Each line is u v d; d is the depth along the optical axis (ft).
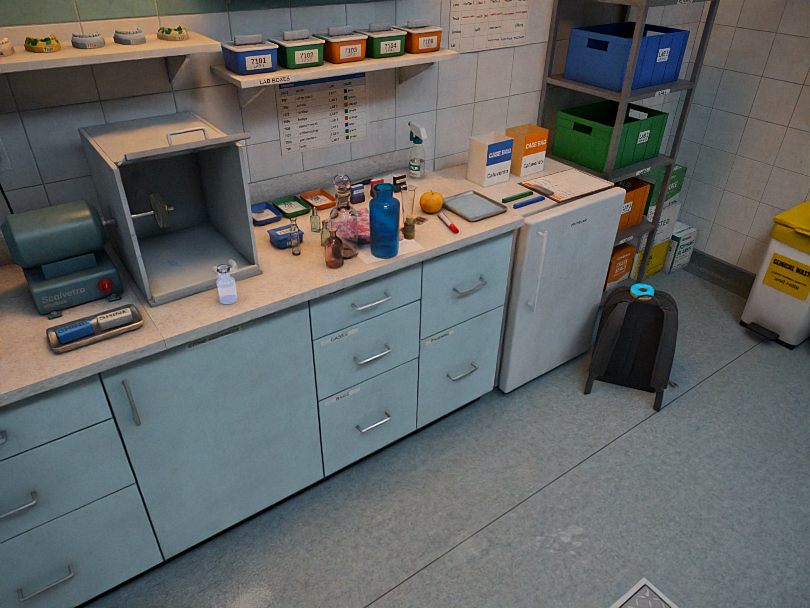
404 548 6.410
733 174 10.548
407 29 6.378
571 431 7.910
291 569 6.183
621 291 8.239
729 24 9.833
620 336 8.243
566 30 8.435
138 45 4.880
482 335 7.326
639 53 7.689
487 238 6.533
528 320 7.766
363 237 5.769
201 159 5.744
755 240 10.598
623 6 8.872
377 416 6.825
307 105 6.590
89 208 4.829
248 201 5.092
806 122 9.372
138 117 5.641
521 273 7.247
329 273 5.462
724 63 10.087
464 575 6.159
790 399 8.512
